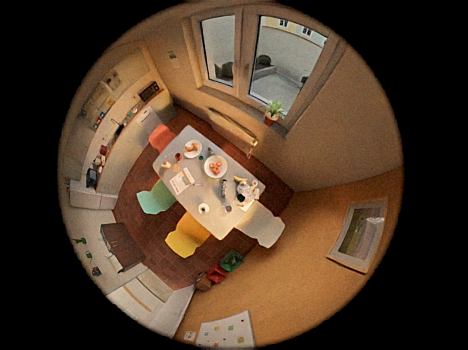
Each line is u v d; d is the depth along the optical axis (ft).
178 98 6.324
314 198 3.522
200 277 4.108
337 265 0.671
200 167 3.814
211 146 4.010
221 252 5.123
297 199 4.889
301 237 2.699
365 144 0.787
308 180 3.898
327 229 1.849
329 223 1.921
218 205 3.503
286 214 4.889
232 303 1.756
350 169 1.613
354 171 1.482
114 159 4.152
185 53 1.938
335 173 2.295
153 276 4.057
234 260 4.639
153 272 4.214
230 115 4.481
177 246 3.190
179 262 4.795
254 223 4.226
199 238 4.015
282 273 1.983
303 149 2.960
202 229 4.128
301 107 2.168
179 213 5.668
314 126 1.989
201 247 5.182
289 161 4.097
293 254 2.367
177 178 3.700
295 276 1.495
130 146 5.138
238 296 2.059
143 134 5.706
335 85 0.701
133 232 5.064
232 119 4.662
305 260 1.732
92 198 2.406
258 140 4.648
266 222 4.168
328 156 2.207
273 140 3.871
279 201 5.843
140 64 1.870
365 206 0.804
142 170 6.305
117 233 3.620
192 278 4.463
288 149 3.592
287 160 4.158
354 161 1.357
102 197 3.588
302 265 1.663
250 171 6.277
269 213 4.248
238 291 2.374
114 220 4.777
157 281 3.928
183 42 1.327
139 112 4.164
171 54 2.051
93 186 2.790
